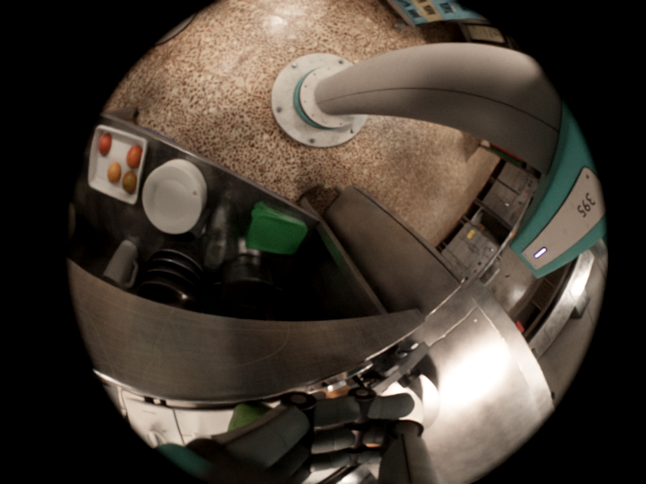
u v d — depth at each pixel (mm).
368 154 839
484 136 126
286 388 59
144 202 209
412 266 455
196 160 298
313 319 655
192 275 369
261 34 190
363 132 732
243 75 320
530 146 60
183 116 301
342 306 580
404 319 247
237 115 438
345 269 497
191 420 77
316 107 461
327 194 915
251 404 78
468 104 99
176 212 299
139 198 228
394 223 540
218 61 210
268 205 511
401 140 847
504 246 1513
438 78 102
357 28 262
